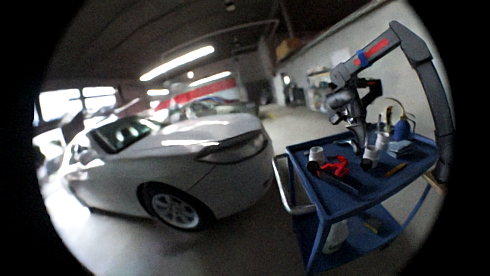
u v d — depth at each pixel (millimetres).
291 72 5947
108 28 2572
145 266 615
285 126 3533
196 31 6211
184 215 975
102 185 867
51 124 2093
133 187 808
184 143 901
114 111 6764
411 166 211
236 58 12325
